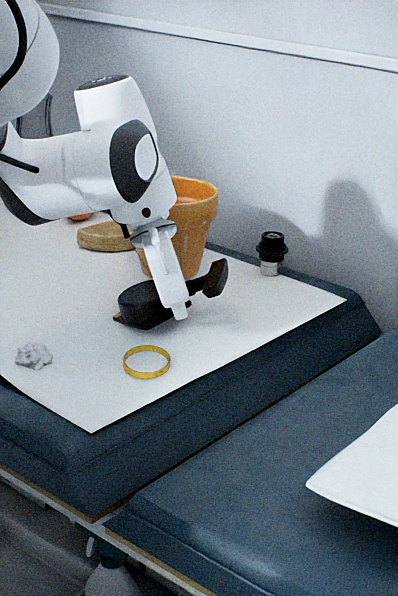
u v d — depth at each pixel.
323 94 1.458
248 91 1.551
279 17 1.467
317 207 1.531
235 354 1.262
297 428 1.106
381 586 0.870
